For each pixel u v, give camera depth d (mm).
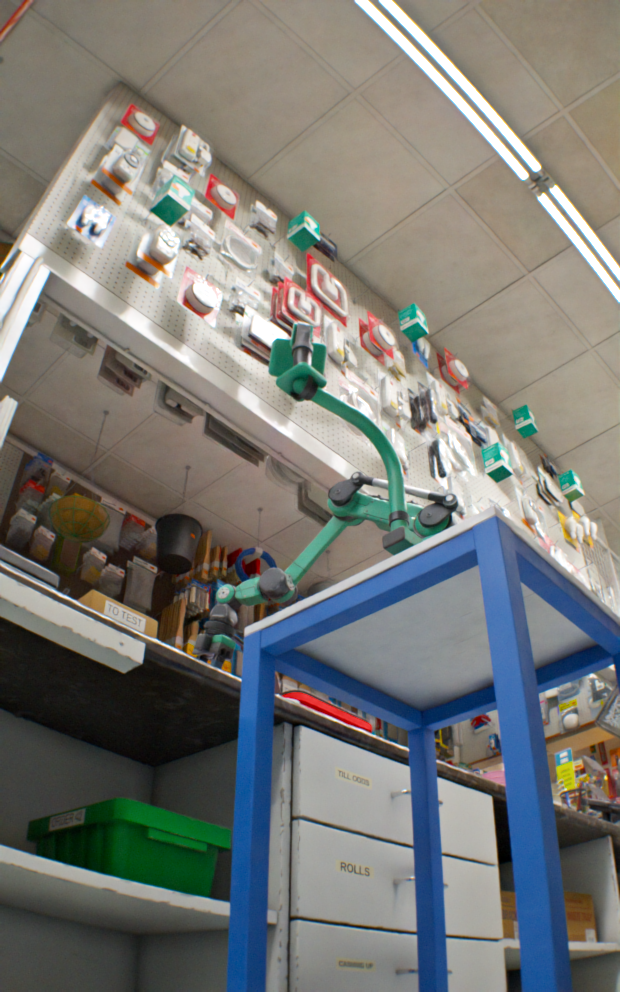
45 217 2013
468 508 3184
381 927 1204
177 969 1165
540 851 680
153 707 1280
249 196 3053
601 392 4003
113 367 2384
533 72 2684
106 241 2178
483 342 3768
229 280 2603
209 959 1131
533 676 828
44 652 1140
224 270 2611
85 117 2848
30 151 2951
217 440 2611
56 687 1235
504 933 1576
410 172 3069
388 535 1147
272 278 2736
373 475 2708
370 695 1300
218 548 4708
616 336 3702
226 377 2317
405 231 3297
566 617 1080
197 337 2301
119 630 1119
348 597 1069
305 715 1329
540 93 2755
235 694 1239
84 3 2466
